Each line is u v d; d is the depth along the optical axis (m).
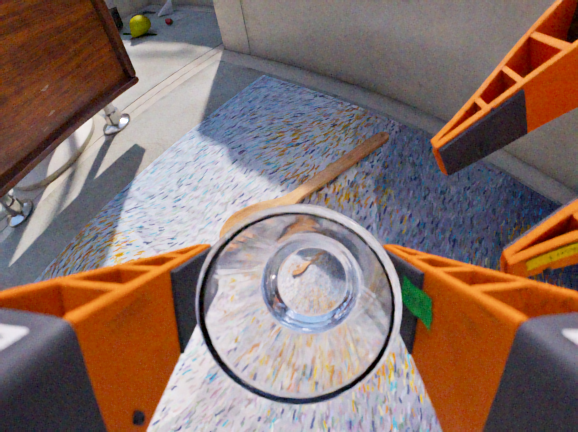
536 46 0.073
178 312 0.066
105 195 0.478
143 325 0.051
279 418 0.283
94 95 0.451
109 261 0.405
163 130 0.551
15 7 0.308
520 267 0.062
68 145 0.541
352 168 0.451
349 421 0.274
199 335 0.340
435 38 0.397
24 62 0.338
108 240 0.425
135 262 0.068
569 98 0.076
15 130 0.367
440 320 0.054
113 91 0.463
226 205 0.437
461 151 0.087
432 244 0.372
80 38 0.380
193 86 0.625
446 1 0.341
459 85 0.430
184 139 0.527
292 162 0.469
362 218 0.398
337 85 0.575
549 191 0.396
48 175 0.515
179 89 0.626
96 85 0.445
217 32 0.784
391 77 0.507
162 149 0.521
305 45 0.569
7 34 0.312
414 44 0.430
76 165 0.536
